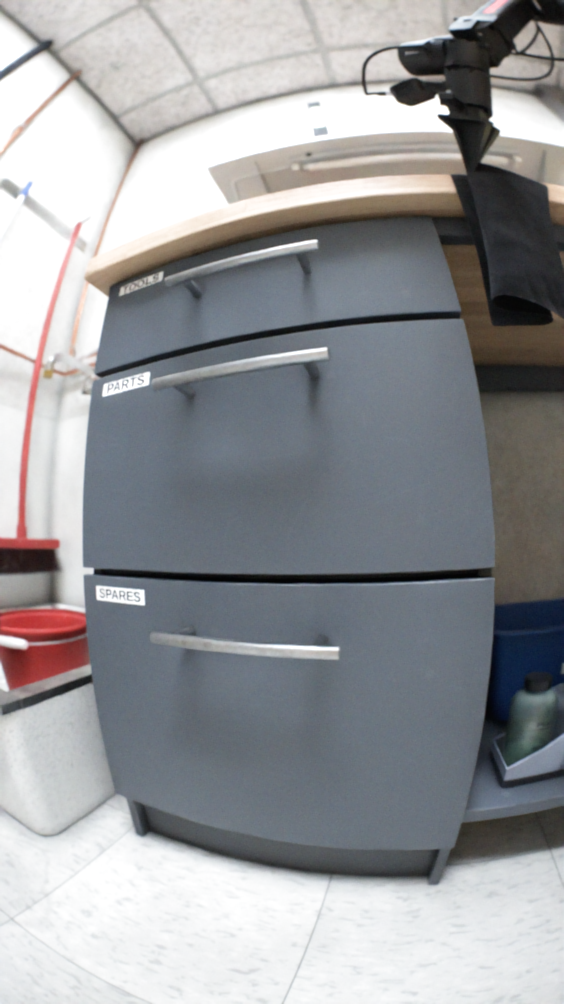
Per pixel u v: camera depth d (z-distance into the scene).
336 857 0.320
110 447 0.402
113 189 1.235
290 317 0.353
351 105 0.949
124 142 1.204
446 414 0.303
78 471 1.076
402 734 0.288
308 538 0.329
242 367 0.314
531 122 0.709
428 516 0.302
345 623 0.313
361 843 0.281
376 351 0.325
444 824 0.260
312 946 0.186
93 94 0.845
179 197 1.110
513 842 0.295
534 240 0.233
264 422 0.350
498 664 0.466
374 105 0.918
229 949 0.180
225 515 0.353
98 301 1.148
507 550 0.728
